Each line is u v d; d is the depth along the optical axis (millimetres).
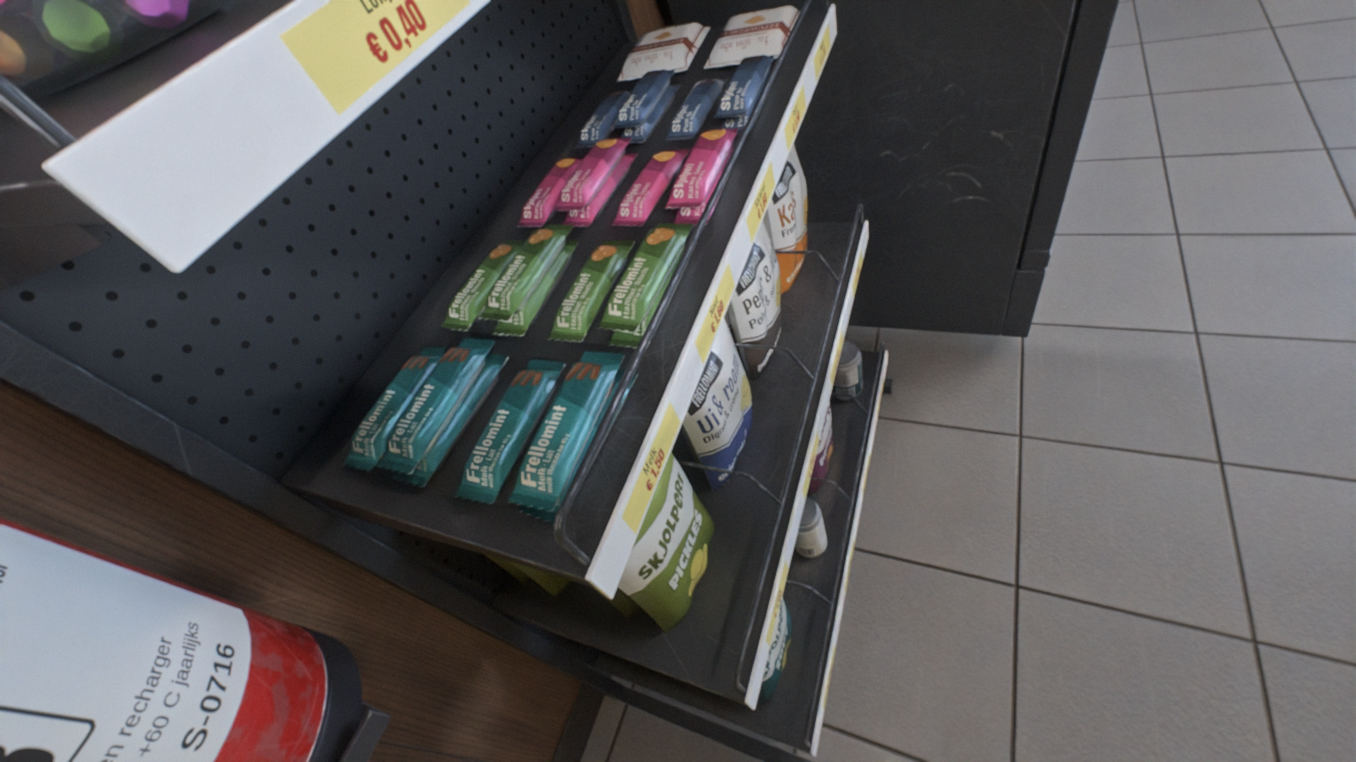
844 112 944
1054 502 1014
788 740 777
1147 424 1050
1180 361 1105
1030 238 1009
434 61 529
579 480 300
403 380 445
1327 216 1205
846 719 906
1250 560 881
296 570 501
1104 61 1749
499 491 371
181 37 233
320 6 181
